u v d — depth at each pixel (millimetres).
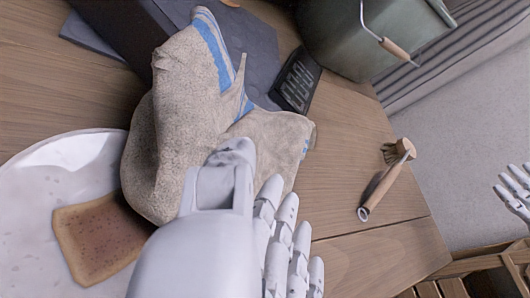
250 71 376
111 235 181
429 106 1338
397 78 936
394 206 470
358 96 590
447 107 1281
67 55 231
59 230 170
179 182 174
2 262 144
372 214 416
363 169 461
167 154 163
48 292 152
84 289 165
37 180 169
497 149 1133
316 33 511
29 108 197
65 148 184
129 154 194
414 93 1298
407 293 1037
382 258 382
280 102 375
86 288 166
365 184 443
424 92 1314
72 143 187
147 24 225
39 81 209
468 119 1216
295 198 187
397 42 511
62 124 205
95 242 174
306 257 166
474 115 1201
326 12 496
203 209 63
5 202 154
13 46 208
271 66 416
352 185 417
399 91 958
